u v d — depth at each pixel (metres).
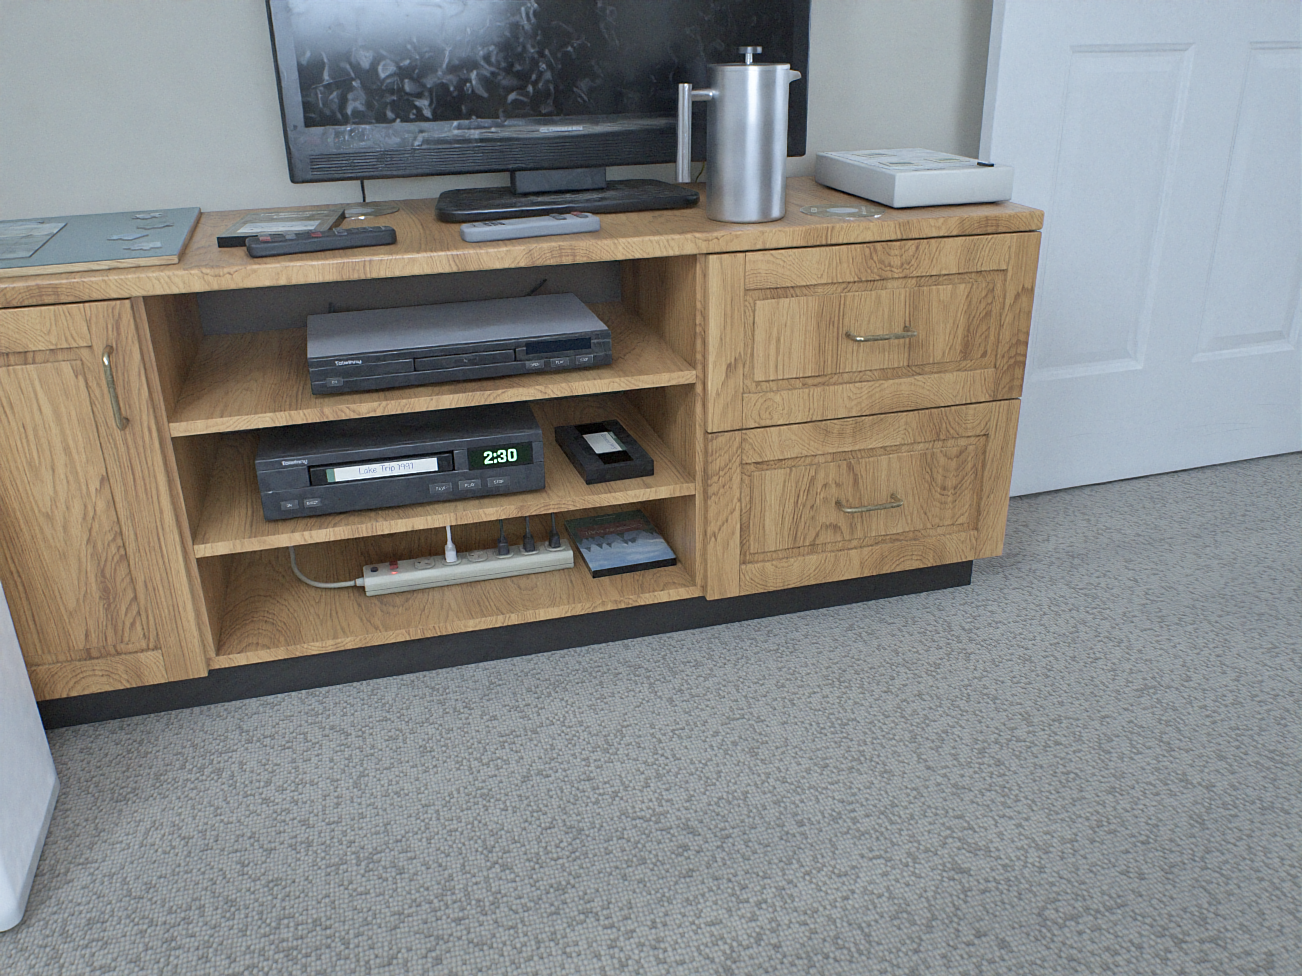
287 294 1.703
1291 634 1.619
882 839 1.234
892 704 1.477
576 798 1.310
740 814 1.278
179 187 1.625
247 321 1.703
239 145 1.625
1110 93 1.811
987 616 1.688
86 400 1.262
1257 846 1.208
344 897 1.166
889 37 1.823
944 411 1.579
